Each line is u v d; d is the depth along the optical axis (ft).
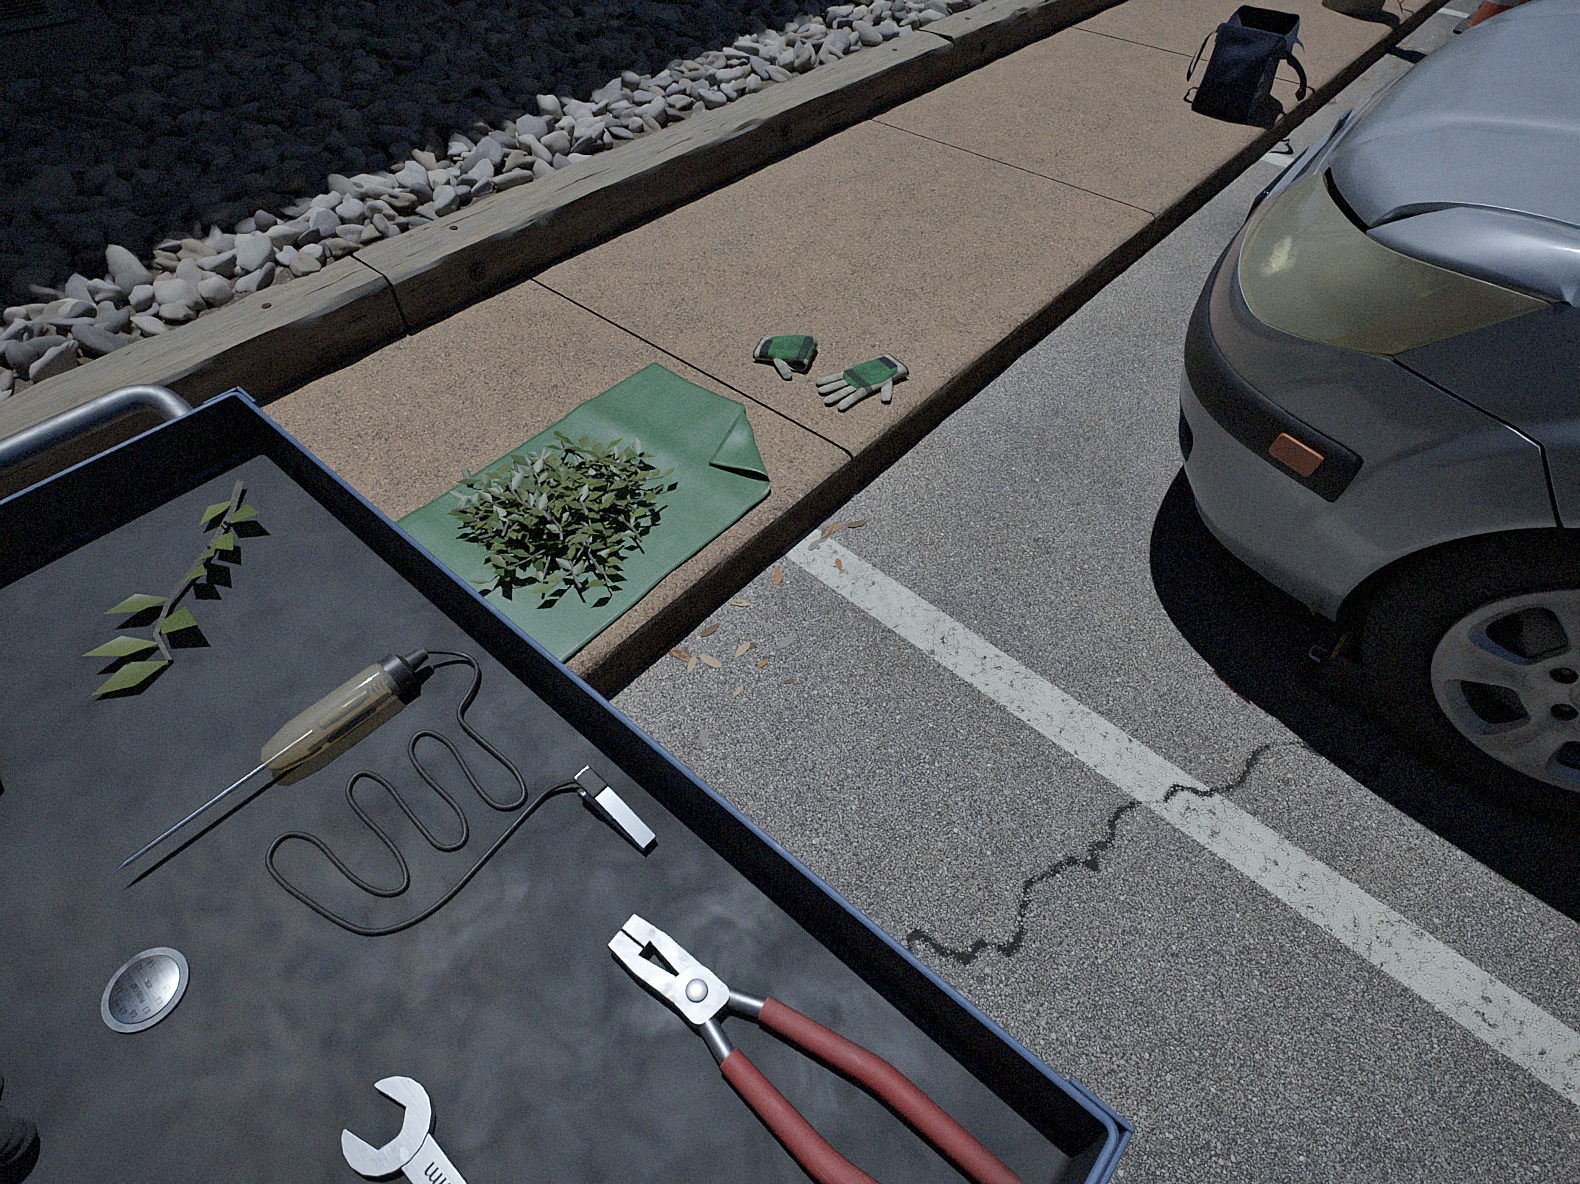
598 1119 1.232
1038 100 10.289
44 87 9.232
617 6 11.154
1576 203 3.377
